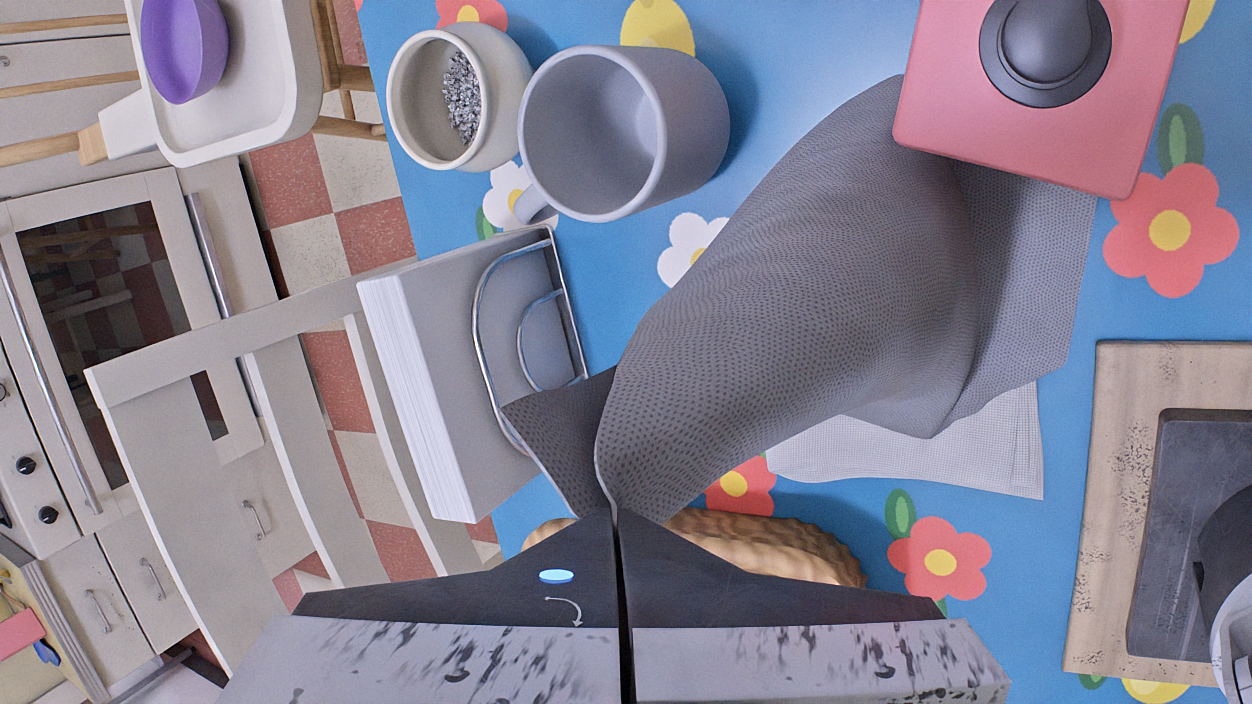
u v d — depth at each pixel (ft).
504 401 1.387
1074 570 1.174
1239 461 0.906
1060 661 1.243
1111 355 1.006
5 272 4.046
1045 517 1.172
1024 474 1.153
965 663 0.217
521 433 0.449
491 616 0.255
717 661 0.221
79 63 4.725
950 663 0.217
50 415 4.456
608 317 1.501
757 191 1.059
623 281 1.450
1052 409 1.107
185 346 1.830
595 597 0.272
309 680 0.204
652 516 0.487
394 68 1.286
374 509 6.863
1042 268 1.022
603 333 1.523
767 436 0.568
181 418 1.853
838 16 1.065
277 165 5.791
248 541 2.024
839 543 1.405
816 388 0.585
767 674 0.215
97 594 4.850
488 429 1.346
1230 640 0.742
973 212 1.052
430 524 2.495
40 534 4.359
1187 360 0.947
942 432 1.198
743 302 0.622
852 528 1.382
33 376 4.359
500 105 1.241
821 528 1.419
